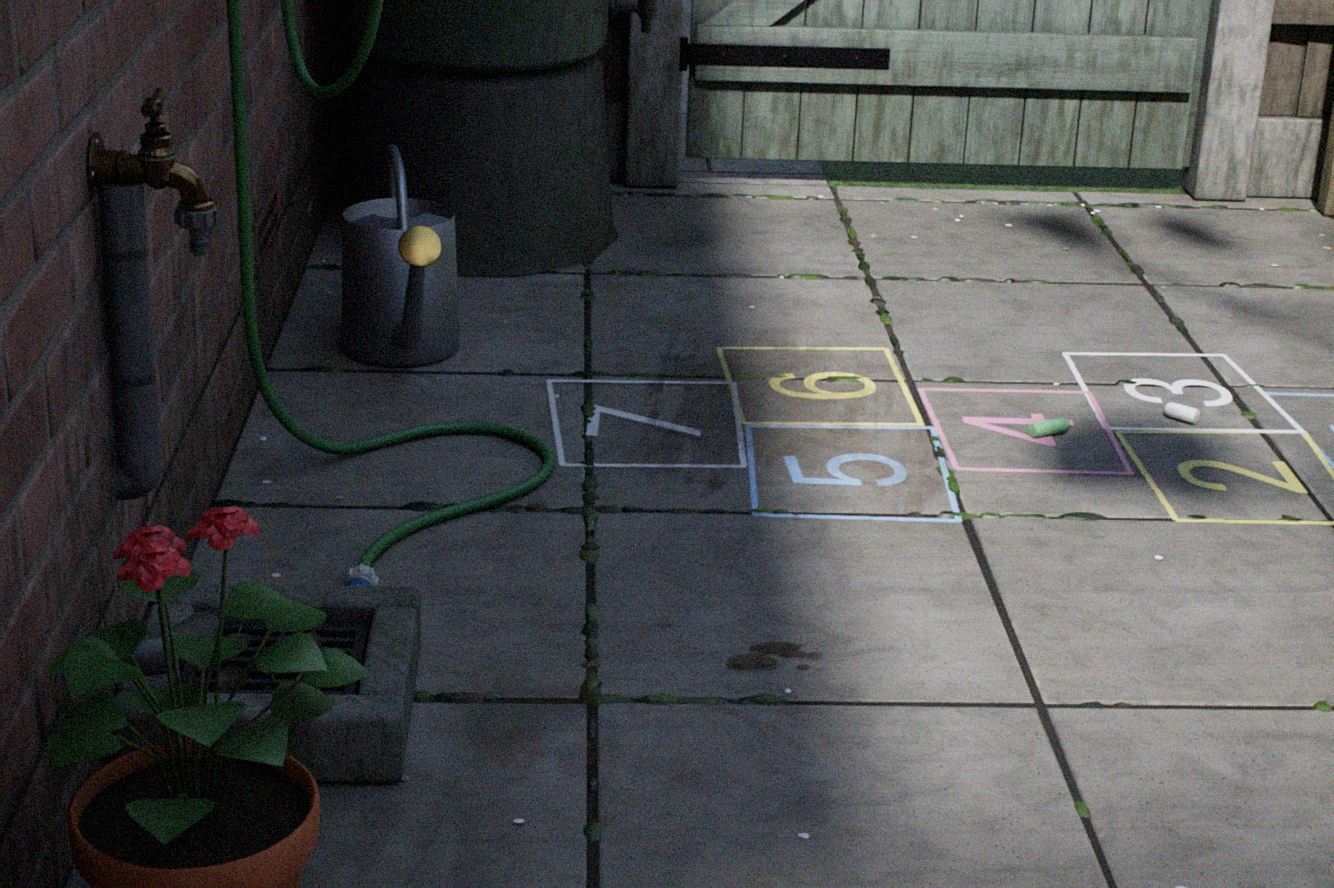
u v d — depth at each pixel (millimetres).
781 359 3033
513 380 2923
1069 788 1987
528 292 3275
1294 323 3258
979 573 2407
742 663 2185
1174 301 3336
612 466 2649
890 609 2315
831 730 2068
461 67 3229
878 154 3858
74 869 1808
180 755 1564
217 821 1606
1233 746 2065
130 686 1953
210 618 1934
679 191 3824
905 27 3767
